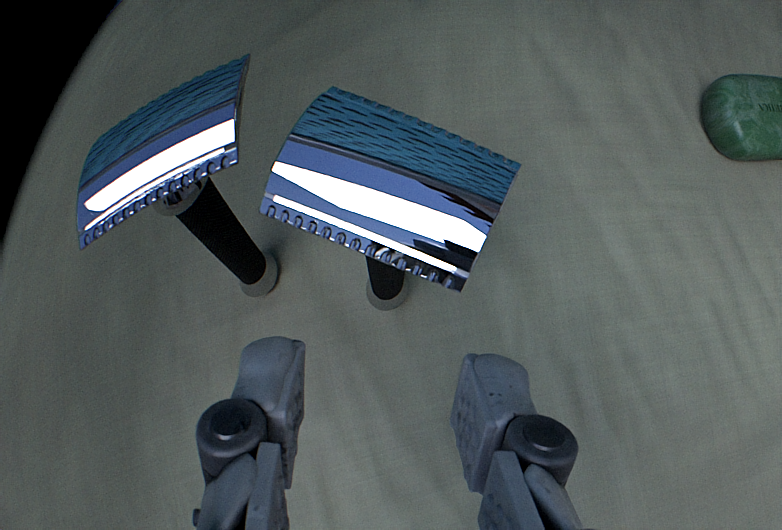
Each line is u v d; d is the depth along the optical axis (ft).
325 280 0.563
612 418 0.831
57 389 0.258
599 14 0.736
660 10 0.804
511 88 0.676
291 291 0.535
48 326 0.222
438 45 0.591
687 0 0.834
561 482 0.287
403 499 0.654
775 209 0.991
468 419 0.301
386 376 0.630
